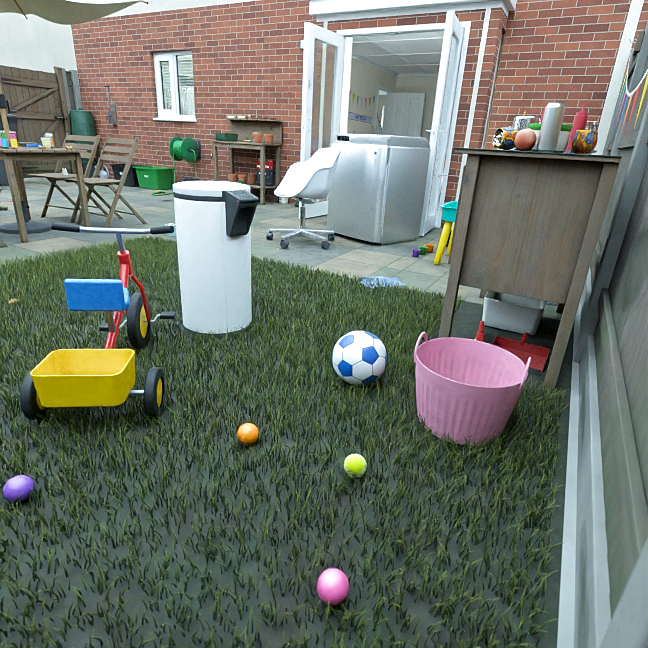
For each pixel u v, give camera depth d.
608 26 4.350
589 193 1.584
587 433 1.350
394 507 1.195
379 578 0.951
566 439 1.516
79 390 1.324
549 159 1.611
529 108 4.872
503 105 4.982
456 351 1.670
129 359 1.409
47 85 7.592
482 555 1.067
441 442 1.429
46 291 2.519
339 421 1.549
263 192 6.343
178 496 1.194
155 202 6.113
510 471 1.351
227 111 6.745
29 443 1.363
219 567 1.004
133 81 7.450
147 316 1.938
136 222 4.717
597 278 1.928
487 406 1.362
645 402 0.905
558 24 4.530
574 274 1.660
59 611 0.895
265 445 1.354
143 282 2.864
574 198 1.611
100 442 1.358
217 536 1.081
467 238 1.836
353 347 1.673
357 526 1.130
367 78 8.908
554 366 1.797
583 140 1.699
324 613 0.918
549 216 1.667
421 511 1.186
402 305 2.543
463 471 1.341
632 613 0.526
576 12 4.433
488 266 1.830
